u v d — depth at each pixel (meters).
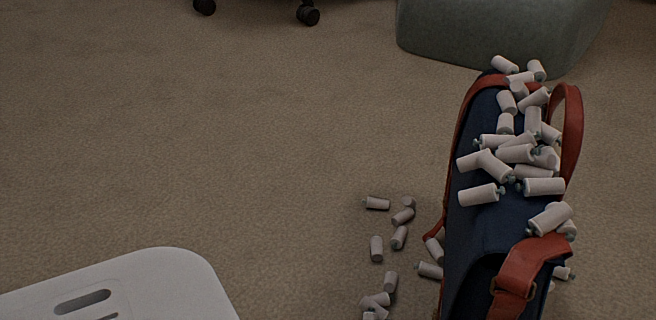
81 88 1.469
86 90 1.462
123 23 1.770
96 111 1.386
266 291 0.953
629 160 1.222
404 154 1.245
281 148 1.265
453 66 1.548
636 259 1.007
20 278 0.983
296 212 1.103
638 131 1.303
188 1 1.902
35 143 1.285
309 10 1.723
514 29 1.428
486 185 0.689
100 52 1.622
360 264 0.998
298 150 1.259
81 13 1.824
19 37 1.691
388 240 1.043
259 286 0.962
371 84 1.479
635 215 1.092
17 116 1.369
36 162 1.231
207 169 1.209
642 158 1.227
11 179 1.188
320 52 1.620
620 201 1.123
